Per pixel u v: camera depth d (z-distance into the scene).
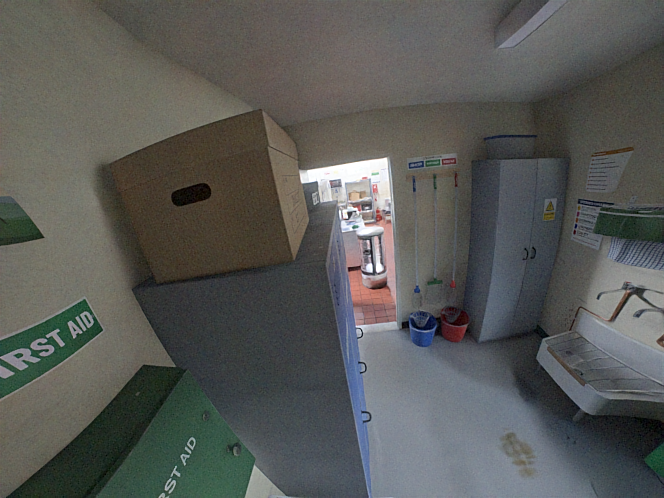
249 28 0.521
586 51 0.824
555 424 1.201
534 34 0.650
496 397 1.575
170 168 0.332
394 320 2.861
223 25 0.478
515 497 0.947
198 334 0.455
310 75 0.961
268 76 0.887
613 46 0.846
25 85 0.258
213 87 0.820
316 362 0.458
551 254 1.705
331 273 0.431
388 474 1.263
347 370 0.505
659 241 0.823
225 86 0.879
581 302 1.441
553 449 1.085
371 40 0.695
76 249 0.310
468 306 2.358
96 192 0.354
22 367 0.223
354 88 1.228
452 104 1.703
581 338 1.394
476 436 1.339
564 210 1.546
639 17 0.721
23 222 0.238
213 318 0.432
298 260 0.407
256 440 0.637
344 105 1.566
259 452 0.679
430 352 2.245
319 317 0.410
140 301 0.435
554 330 1.772
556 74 1.001
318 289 0.386
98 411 0.294
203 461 0.363
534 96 1.405
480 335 2.117
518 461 1.084
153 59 0.483
